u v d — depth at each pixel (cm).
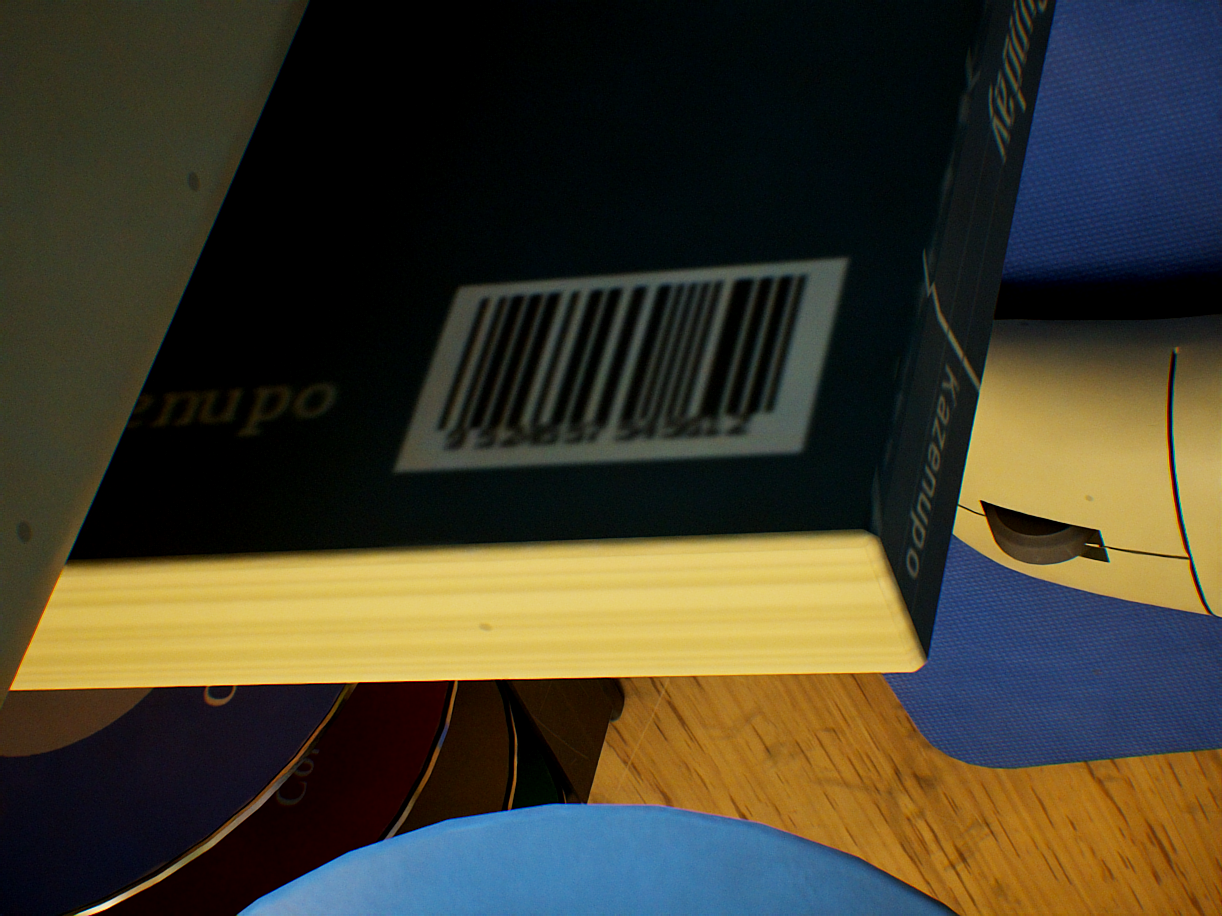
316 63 33.4
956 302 28.7
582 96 31.4
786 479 26.7
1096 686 55.5
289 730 47.4
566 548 27.0
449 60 32.6
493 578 27.5
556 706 56.8
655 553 26.7
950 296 28.5
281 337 30.3
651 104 31.0
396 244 30.8
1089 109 44.9
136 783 47.8
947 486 28.1
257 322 30.6
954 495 28.3
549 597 27.6
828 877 11.0
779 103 30.3
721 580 26.8
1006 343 46.8
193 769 47.5
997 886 62.1
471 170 31.2
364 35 33.5
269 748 47.2
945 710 57.2
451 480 28.1
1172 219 46.2
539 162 30.9
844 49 30.6
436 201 31.0
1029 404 46.2
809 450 26.8
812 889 11.0
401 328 29.8
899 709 58.2
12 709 50.0
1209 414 44.8
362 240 31.0
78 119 24.4
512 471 27.9
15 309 23.3
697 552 26.6
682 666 27.9
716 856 11.0
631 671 28.2
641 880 10.9
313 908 11.0
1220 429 44.7
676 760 61.3
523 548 27.2
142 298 24.8
